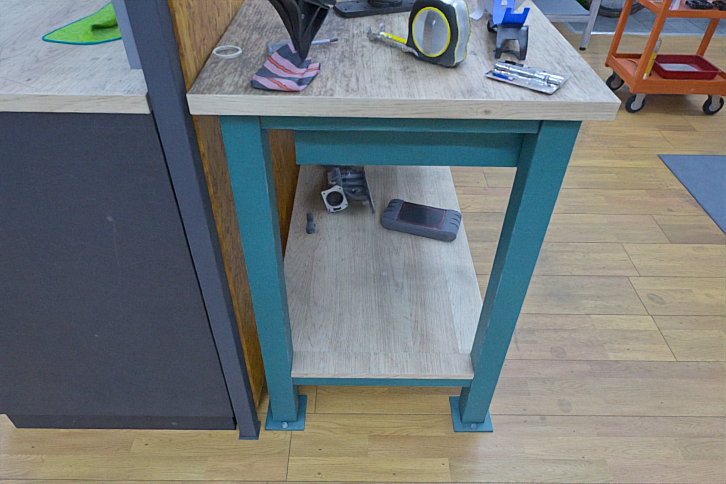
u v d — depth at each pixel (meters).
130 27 0.647
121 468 1.207
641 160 2.330
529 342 1.516
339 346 1.219
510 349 1.495
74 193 0.801
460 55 0.769
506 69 0.760
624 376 1.430
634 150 2.399
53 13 0.952
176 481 1.186
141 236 0.858
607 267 1.774
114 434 1.272
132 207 0.819
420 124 0.762
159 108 0.697
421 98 0.699
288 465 1.219
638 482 1.203
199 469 1.208
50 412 1.212
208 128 0.809
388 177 1.784
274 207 0.900
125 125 0.725
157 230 0.850
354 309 1.310
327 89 0.715
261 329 1.061
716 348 1.511
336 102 0.702
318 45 0.847
